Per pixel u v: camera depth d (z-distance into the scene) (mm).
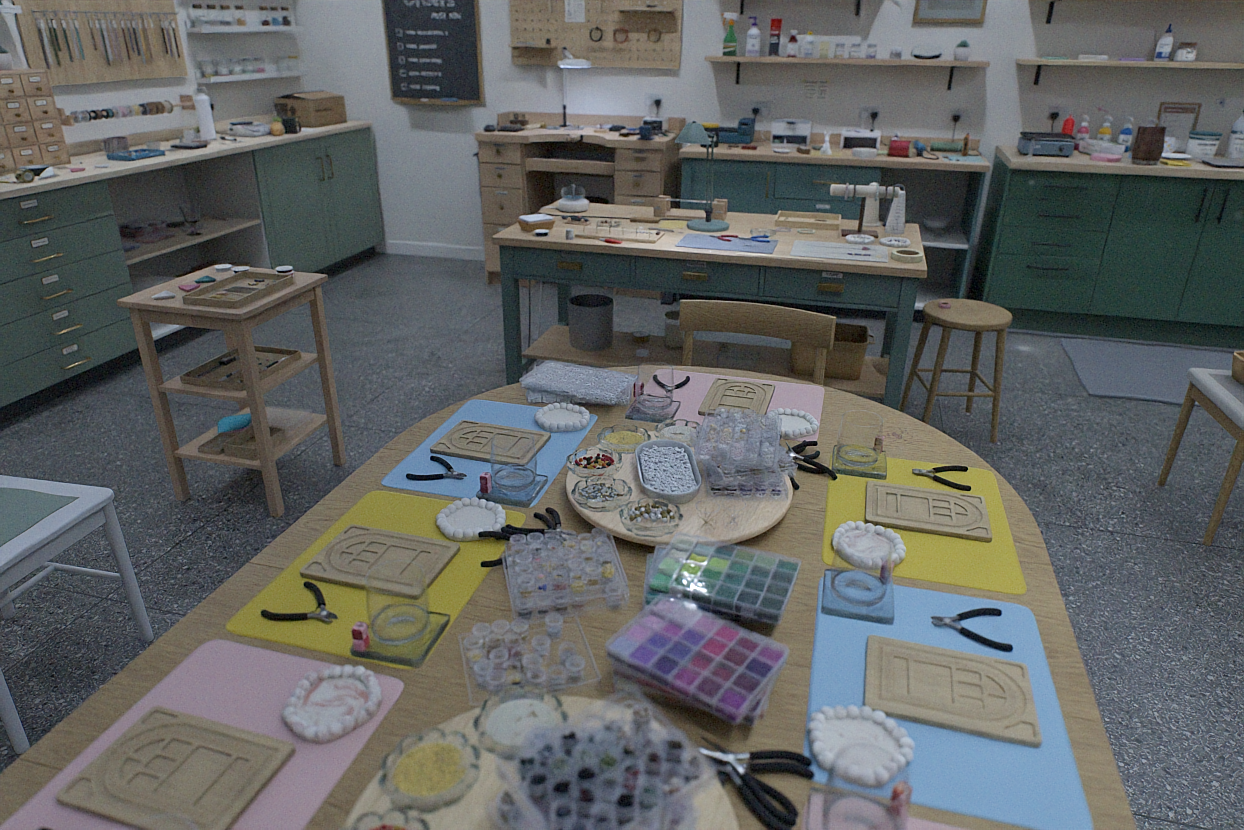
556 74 5211
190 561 2579
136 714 1010
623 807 747
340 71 5574
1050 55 4488
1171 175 4029
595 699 1041
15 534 1887
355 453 3233
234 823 872
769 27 4791
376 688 1027
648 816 790
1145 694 2105
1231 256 4134
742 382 1943
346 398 3702
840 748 964
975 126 4718
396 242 5966
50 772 932
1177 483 3084
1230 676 2166
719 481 1437
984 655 1120
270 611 1173
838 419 1789
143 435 3354
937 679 1068
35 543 1864
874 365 3527
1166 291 4274
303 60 5612
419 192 5776
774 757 945
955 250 4983
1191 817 1777
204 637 1138
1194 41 4300
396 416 3539
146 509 2849
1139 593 2481
